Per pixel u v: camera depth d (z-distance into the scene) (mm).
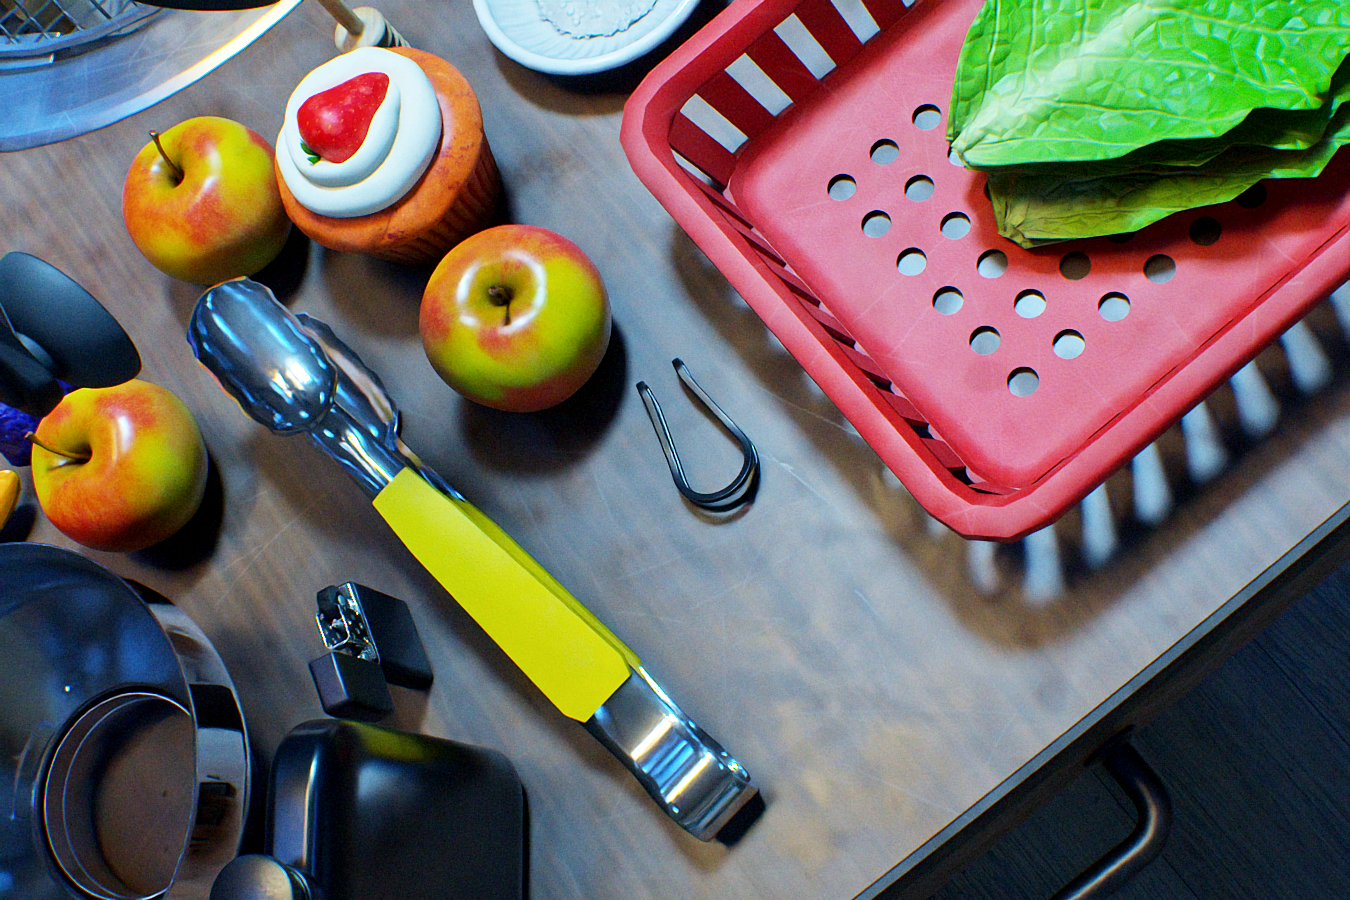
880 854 462
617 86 558
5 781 522
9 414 559
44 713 527
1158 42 453
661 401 521
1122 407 468
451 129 514
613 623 507
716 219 473
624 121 491
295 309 577
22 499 594
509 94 572
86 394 531
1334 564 529
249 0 393
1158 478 465
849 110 524
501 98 572
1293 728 1095
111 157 624
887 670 475
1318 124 447
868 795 468
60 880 514
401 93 509
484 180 541
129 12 642
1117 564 462
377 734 409
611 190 548
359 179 506
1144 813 510
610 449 523
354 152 504
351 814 387
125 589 459
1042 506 419
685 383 509
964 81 458
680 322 527
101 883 525
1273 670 1110
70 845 530
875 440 438
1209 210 477
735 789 459
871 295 505
